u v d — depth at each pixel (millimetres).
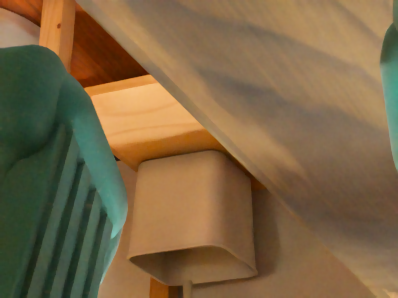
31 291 112
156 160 2014
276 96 350
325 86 343
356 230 466
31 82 125
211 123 370
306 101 353
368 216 450
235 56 326
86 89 1800
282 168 405
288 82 341
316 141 382
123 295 2220
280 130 374
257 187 2145
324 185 419
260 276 2102
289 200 435
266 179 415
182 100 354
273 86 344
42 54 128
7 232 115
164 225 1939
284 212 2137
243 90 347
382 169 404
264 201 2167
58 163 125
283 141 382
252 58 327
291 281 2069
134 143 1961
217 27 311
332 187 421
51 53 129
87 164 132
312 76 337
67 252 123
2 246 114
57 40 1868
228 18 306
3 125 122
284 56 326
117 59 2146
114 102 1809
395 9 122
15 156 124
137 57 328
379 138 378
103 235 136
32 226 116
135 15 306
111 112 1845
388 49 122
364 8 300
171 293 2117
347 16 304
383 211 444
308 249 2081
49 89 126
